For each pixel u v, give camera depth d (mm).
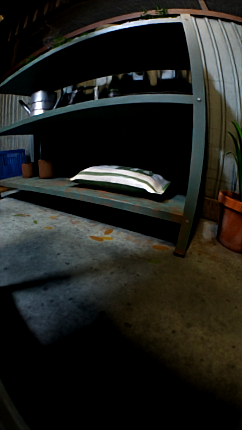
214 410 104
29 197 1159
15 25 951
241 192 503
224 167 703
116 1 556
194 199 441
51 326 296
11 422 57
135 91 803
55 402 155
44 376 197
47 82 763
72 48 458
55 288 398
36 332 279
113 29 325
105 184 683
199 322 289
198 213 851
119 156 1029
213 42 380
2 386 98
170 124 689
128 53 494
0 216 826
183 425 99
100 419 132
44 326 295
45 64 582
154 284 413
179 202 606
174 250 538
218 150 690
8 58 1522
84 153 1162
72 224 745
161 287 401
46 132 1173
